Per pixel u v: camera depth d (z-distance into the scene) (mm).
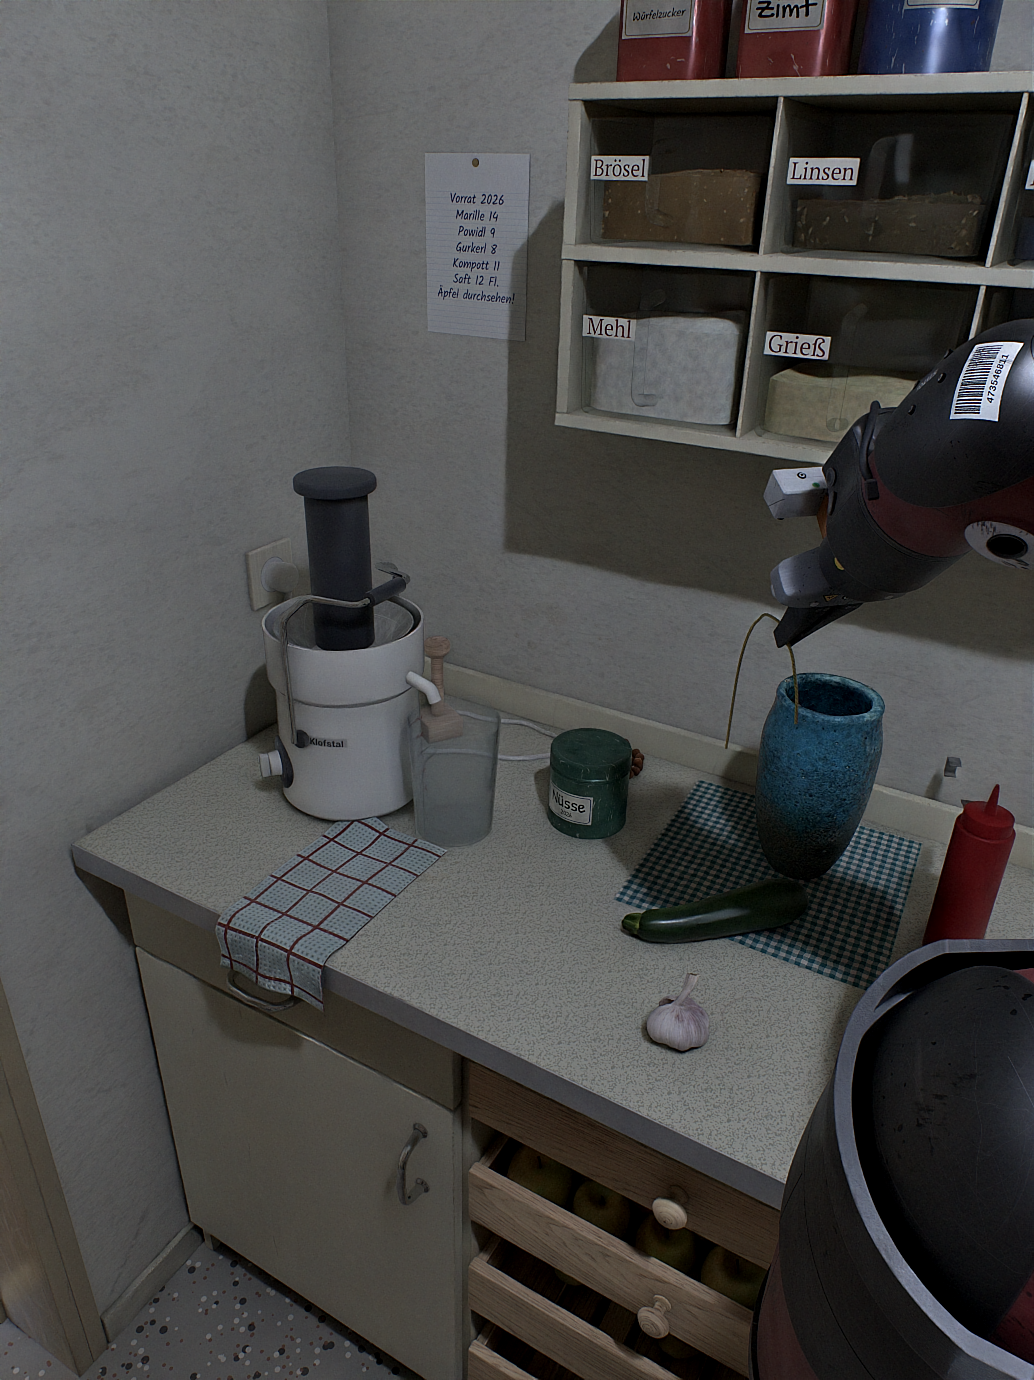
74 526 1084
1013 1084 197
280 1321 1516
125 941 1312
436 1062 1054
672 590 1282
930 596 1119
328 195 1292
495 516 1377
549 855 1171
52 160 959
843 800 1044
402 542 1480
